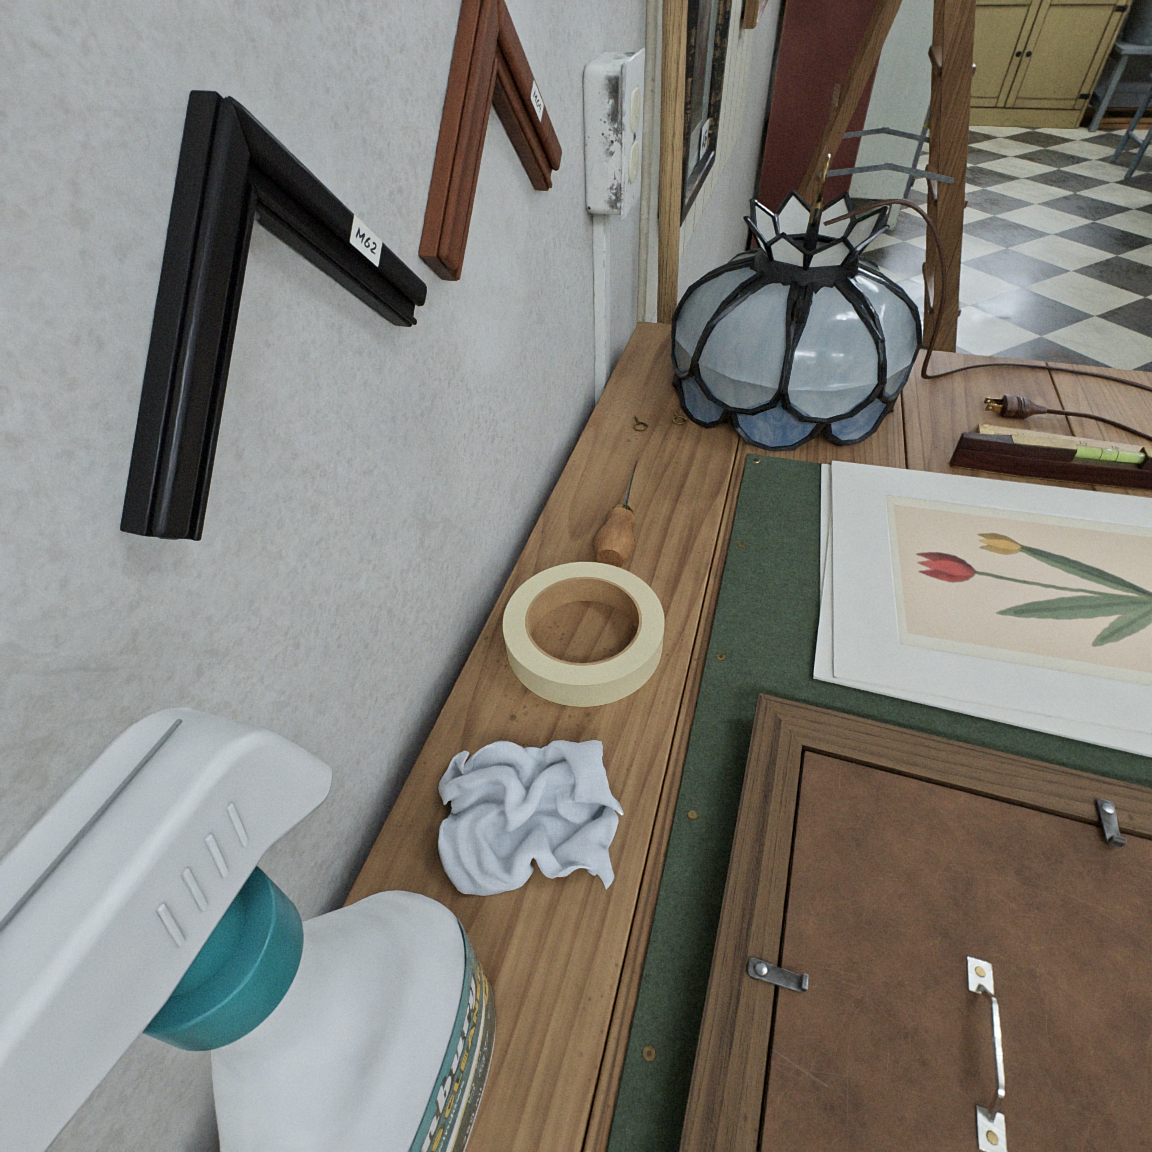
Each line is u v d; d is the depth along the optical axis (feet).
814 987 0.977
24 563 0.604
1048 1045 0.920
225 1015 0.424
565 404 2.159
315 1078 0.545
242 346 0.805
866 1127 0.866
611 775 1.319
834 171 5.833
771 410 1.967
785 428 2.011
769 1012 0.953
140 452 0.681
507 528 1.839
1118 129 13.995
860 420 2.027
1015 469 1.911
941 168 5.626
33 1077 0.303
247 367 0.819
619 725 1.397
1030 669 1.422
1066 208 10.842
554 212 1.744
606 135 1.833
